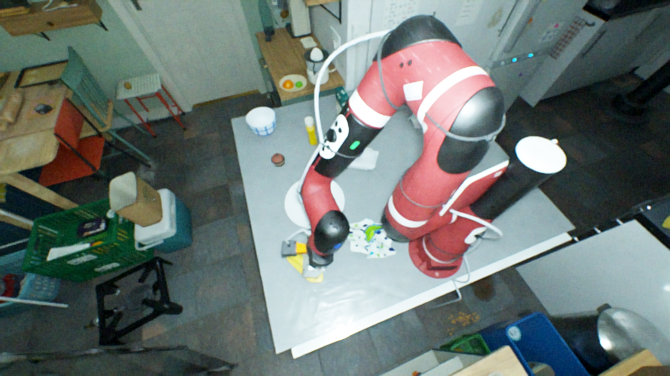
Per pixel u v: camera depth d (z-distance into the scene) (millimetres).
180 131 2566
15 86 1750
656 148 2416
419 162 405
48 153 1447
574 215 2043
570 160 2344
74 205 1814
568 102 2775
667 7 2160
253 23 2286
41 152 1451
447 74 319
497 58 1808
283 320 850
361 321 850
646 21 2214
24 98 1678
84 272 1685
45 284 1692
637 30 2277
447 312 1670
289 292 897
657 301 1097
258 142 1278
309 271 722
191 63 2439
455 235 735
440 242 799
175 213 1794
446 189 421
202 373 1126
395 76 381
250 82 2813
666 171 2272
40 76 1829
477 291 1738
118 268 1798
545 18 1663
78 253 1503
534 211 1064
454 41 341
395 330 1616
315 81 1503
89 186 2215
